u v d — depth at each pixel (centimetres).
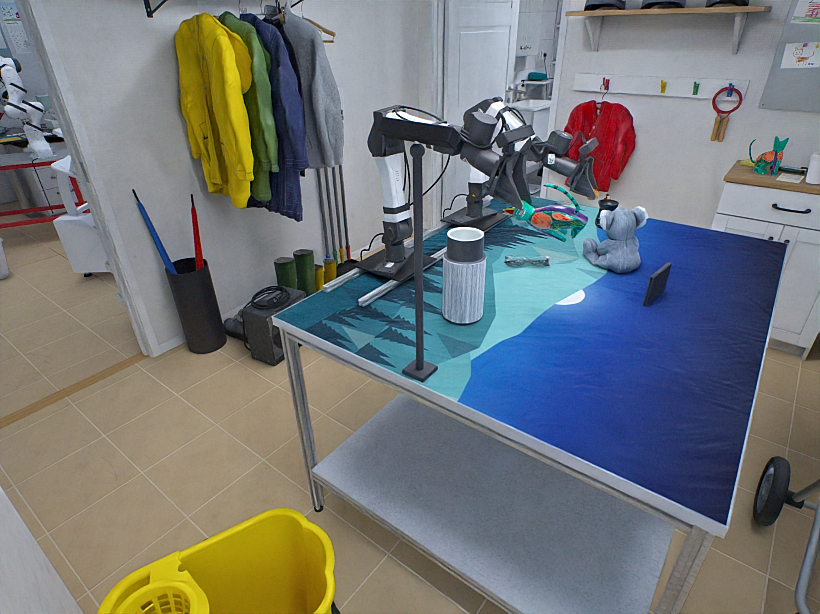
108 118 210.9
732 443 92.4
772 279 149.5
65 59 193.1
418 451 170.0
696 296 141.2
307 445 158.4
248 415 220.2
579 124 294.5
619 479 86.0
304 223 316.1
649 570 132.0
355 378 241.9
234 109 196.9
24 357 262.2
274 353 249.3
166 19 217.2
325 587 115.4
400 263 155.3
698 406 101.3
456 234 125.8
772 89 239.4
